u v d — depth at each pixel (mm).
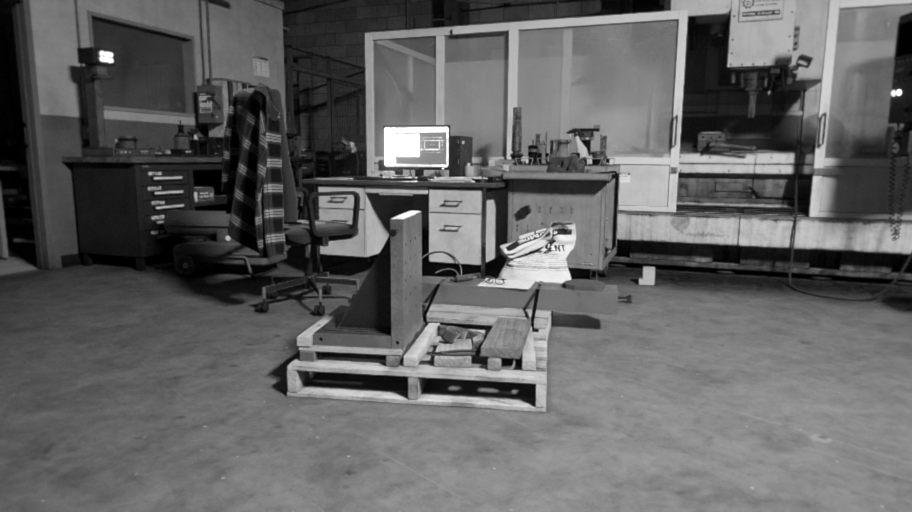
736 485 1751
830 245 4513
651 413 2244
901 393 2451
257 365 2735
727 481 1773
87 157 4919
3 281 4524
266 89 3333
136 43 8276
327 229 3641
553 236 3919
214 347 2989
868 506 1649
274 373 2635
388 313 2438
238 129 3570
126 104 8486
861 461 1895
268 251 3365
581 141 4725
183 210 4907
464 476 1792
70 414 2205
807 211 4789
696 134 6416
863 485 1755
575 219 4166
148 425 2119
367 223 4541
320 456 1906
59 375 2596
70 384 2494
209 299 3993
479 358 2462
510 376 2261
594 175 3969
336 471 1816
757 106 6168
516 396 2397
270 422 2148
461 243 4259
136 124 5685
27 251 5938
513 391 2448
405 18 10390
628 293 4246
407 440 2018
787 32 4943
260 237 3377
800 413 2252
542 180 4207
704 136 5064
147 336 3165
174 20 6025
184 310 3704
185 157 5261
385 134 4854
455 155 4752
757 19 4991
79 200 5086
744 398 2390
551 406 2302
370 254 4613
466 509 1624
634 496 1691
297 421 2158
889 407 2311
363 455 1914
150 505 1633
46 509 1612
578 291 3246
